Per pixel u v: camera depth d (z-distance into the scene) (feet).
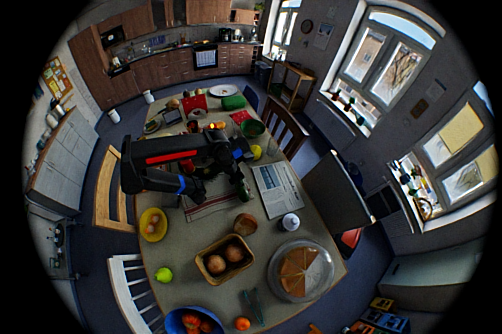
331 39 3.738
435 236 1.664
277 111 2.542
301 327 2.100
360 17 2.179
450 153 1.402
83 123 2.732
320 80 5.531
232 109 2.991
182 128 2.460
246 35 7.798
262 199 1.932
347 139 5.056
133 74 5.086
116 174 3.680
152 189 0.896
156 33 4.470
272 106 2.600
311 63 5.483
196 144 0.902
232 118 2.824
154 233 1.350
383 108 3.668
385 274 3.010
